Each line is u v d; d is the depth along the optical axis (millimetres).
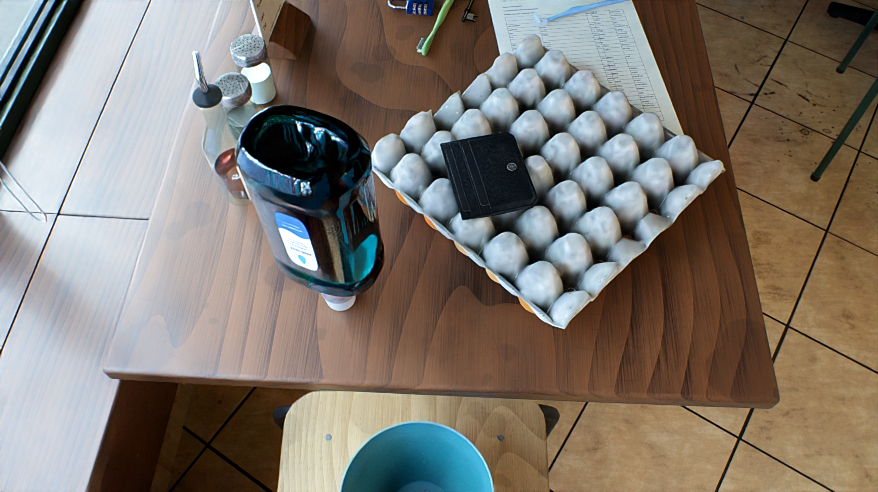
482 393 707
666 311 748
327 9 994
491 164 746
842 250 1662
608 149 788
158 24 1145
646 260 781
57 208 952
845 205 1732
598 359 719
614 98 812
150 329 732
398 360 717
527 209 779
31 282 891
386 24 978
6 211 949
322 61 939
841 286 1611
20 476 763
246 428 1426
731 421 1442
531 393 703
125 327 733
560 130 832
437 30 972
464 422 978
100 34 1132
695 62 945
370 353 721
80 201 958
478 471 861
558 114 818
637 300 755
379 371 710
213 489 1362
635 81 925
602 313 747
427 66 936
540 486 933
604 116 823
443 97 907
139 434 1233
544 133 805
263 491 1361
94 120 1035
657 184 763
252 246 786
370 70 931
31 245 920
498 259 710
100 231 933
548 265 690
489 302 752
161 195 822
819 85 1947
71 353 841
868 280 1620
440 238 794
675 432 1430
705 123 888
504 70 853
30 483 760
